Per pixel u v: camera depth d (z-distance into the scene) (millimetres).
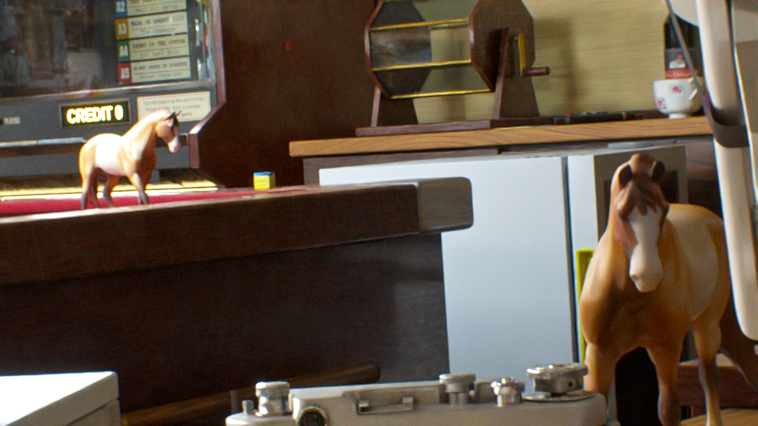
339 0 4599
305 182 4247
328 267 2565
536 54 4458
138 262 2279
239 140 4345
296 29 4489
